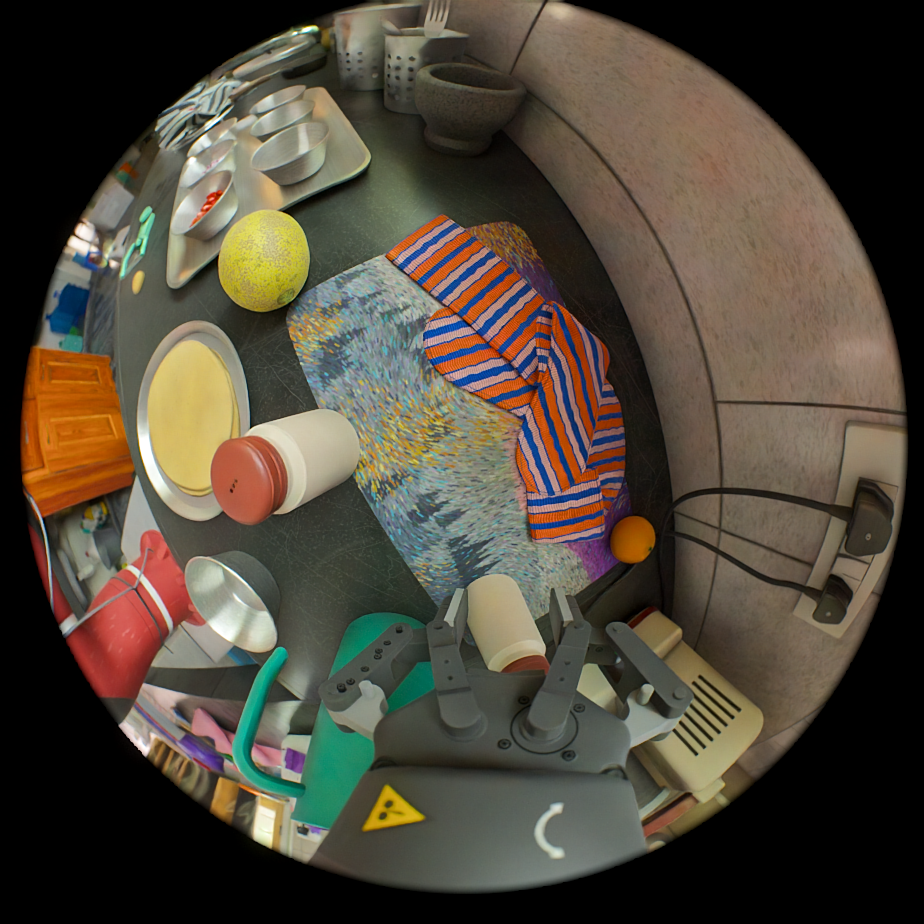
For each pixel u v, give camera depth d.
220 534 0.169
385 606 0.208
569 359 0.197
